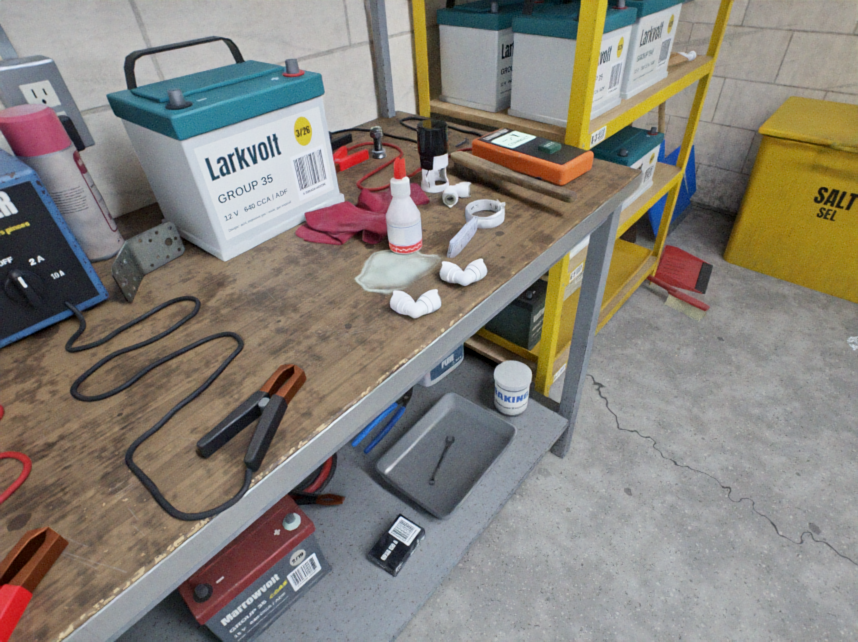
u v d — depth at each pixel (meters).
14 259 0.533
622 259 2.003
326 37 0.992
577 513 1.309
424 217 0.780
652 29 1.175
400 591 1.007
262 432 0.445
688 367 1.702
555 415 1.341
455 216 0.779
